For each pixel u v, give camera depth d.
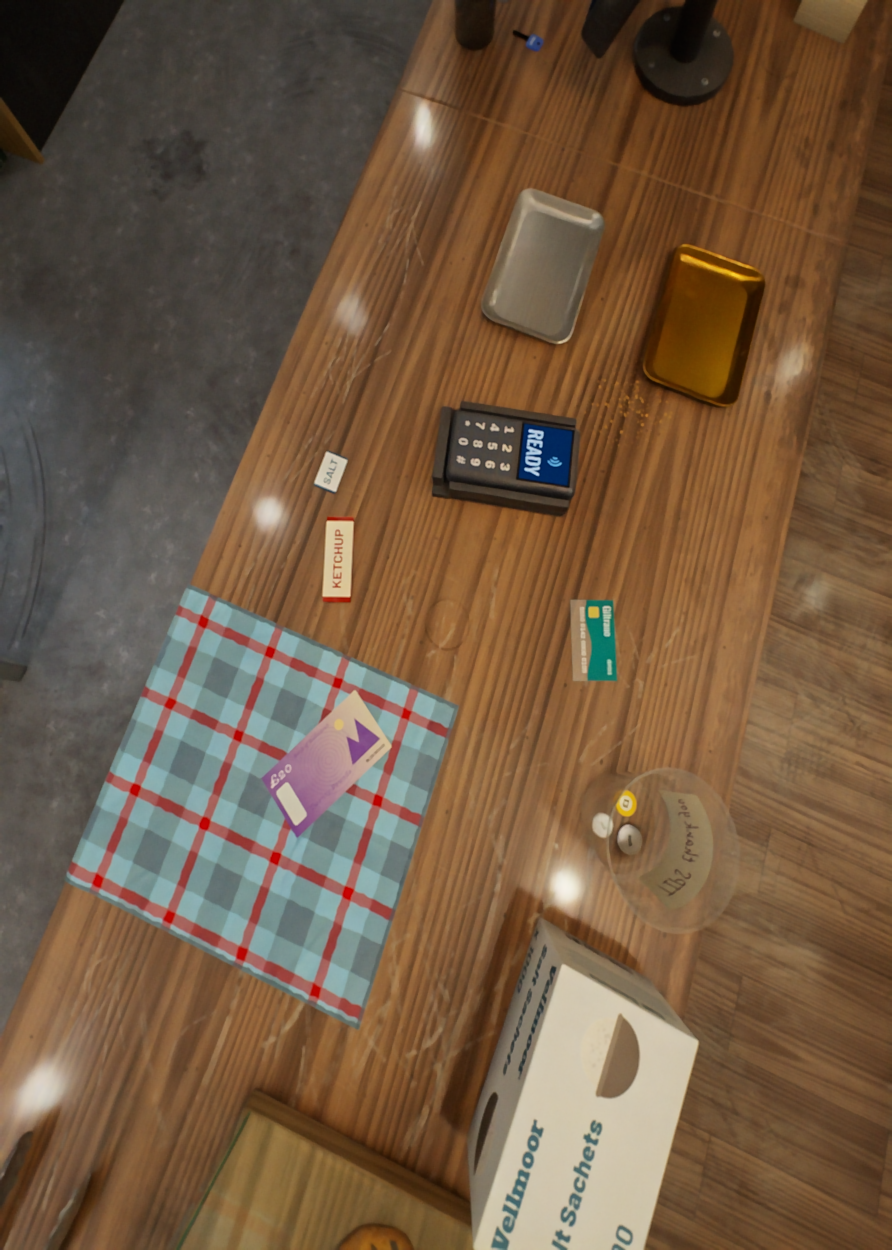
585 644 0.584
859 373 1.660
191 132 1.851
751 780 1.439
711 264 0.662
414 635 0.587
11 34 1.655
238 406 1.657
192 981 0.525
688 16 0.674
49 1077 0.511
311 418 0.636
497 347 0.652
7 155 1.839
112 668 1.509
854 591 1.533
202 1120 0.503
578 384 0.642
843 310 1.702
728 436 0.628
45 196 1.807
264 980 0.523
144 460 1.626
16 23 1.660
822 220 0.682
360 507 0.615
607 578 0.597
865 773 1.440
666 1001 0.476
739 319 0.653
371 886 0.539
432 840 0.548
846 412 1.636
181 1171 0.496
